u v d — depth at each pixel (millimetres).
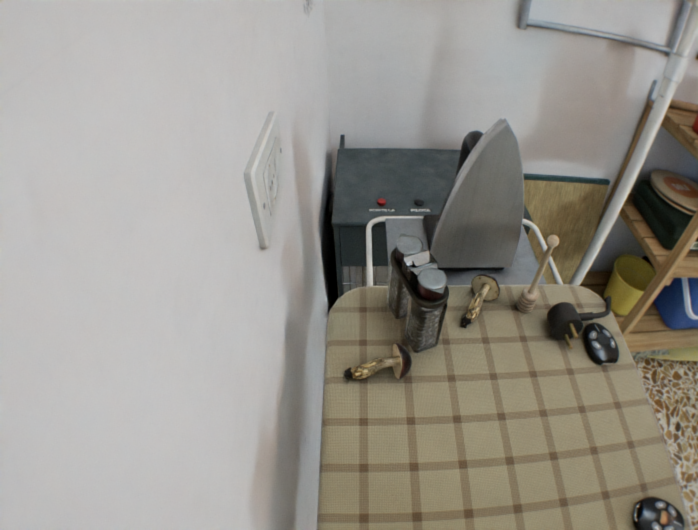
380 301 464
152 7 139
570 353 409
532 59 942
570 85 986
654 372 1327
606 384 381
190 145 194
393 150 988
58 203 99
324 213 958
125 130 133
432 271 361
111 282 129
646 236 1073
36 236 91
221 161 243
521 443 344
